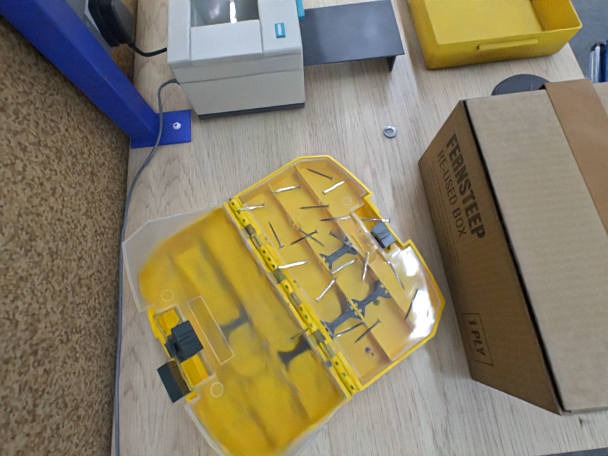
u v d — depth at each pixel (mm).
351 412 370
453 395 372
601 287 260
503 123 310
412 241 429
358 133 482
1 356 258
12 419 261
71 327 336
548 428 359
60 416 308
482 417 364
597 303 257
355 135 481
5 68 294
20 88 308
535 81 486
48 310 309
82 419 336
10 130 292
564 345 249
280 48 383
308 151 476
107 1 366
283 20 395
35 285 298
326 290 382
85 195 383
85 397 344
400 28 541
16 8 276
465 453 355
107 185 429
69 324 334
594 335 250
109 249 416
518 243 274
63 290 331
